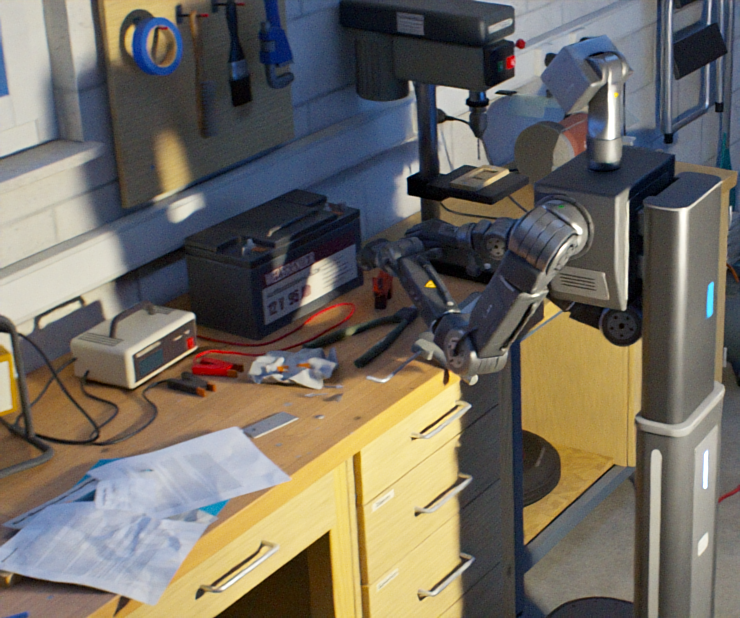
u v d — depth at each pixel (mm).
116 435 3020
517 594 4060
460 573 3511
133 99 3320
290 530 2995
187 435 3023
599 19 4997
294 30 3787
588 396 4473
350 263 3611
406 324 3452
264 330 3404
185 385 3172
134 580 2584
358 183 4128
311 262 3491
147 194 3410
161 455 2936
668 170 3140
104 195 3352
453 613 3601
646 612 3283
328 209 3572
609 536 4443
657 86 5546
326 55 3911
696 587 3316
